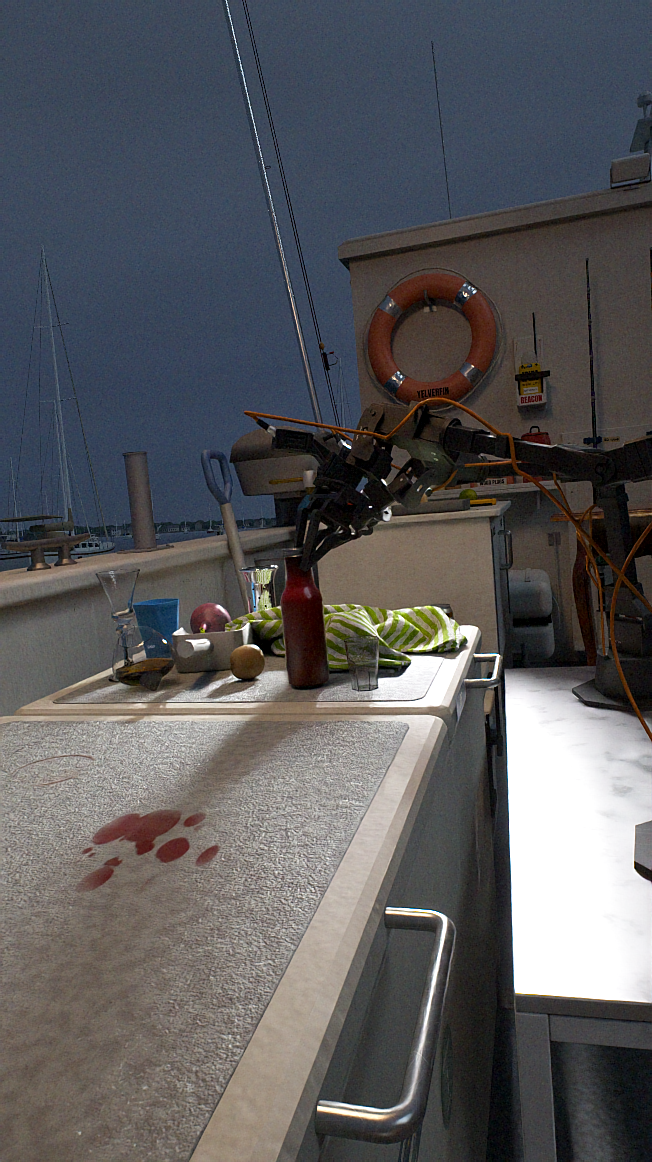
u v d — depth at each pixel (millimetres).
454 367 3486
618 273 3242
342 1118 304
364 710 839
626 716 1247
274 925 419
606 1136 966
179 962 393
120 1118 294
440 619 1152
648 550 2098
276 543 2278
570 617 3481
